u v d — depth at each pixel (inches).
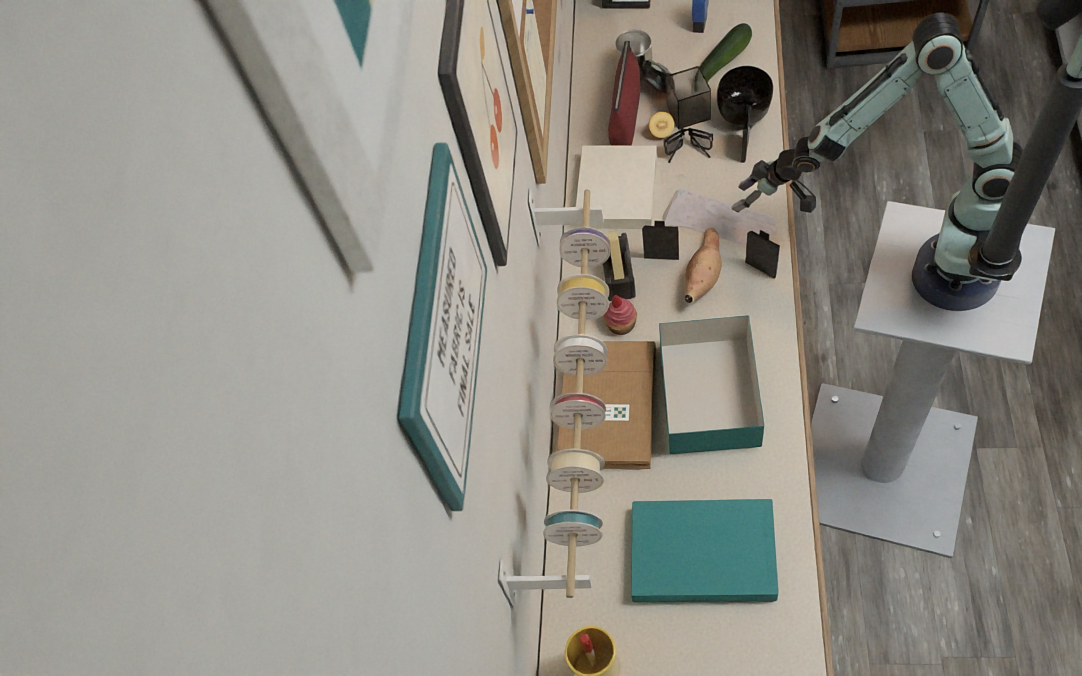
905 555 100.80
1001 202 67.15
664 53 86.32
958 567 99.85
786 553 63.38
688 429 68.19
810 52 136.59
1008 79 131.40
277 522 23.55
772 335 71.60
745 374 70.06
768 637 60.80
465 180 44.28
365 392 29.95
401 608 33.17
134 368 17.88
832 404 109.30
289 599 24.17
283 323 24.18
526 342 59.54
